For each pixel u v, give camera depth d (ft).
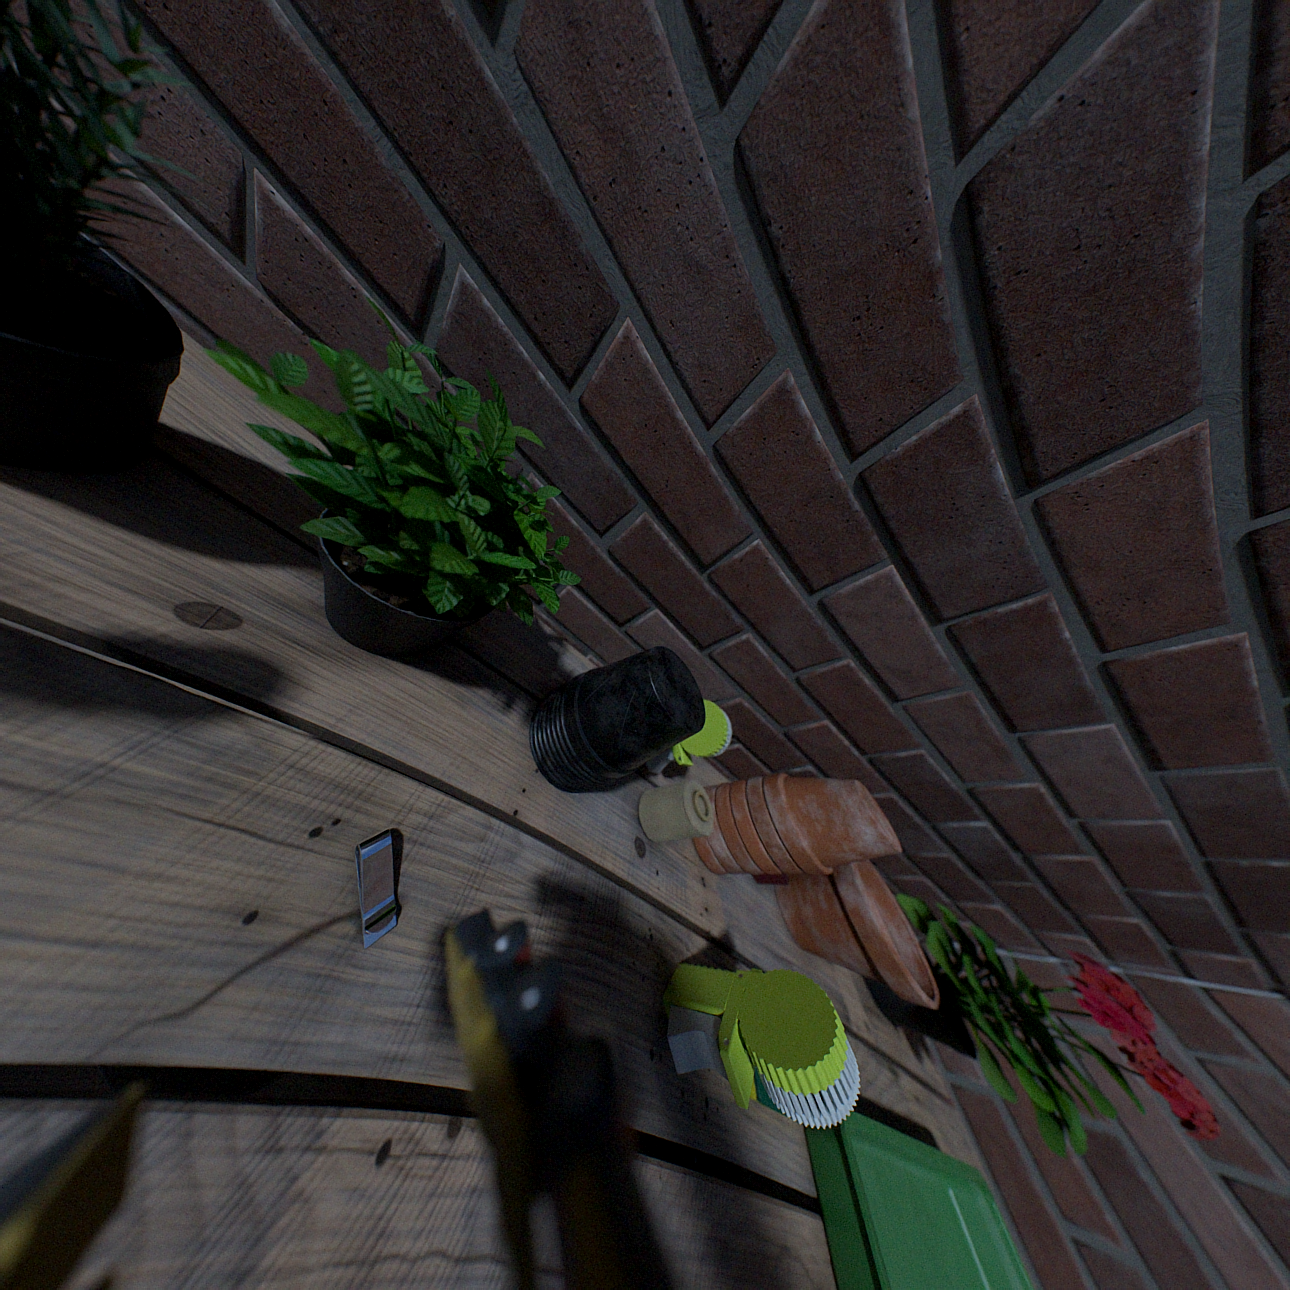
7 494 0.681
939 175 0.688
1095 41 0.620
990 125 0.660
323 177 0.824
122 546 0.728
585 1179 0.167
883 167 0.683
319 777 0.732
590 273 0.810
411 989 0.698
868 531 1.035
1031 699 1.329
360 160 0.796
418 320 0.926
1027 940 2.575
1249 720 1.250
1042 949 2.619
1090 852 1.843
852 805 1.199
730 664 1.483
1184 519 0.941
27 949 0.511
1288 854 1.592
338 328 0.976
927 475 0.930
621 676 0.937
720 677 1.556
